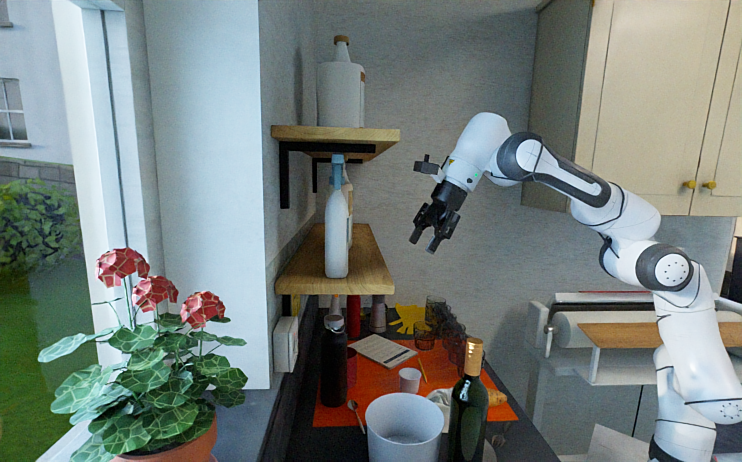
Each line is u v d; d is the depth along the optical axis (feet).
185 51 1.813
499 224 5.527
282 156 2.420
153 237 1.883
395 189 5.300
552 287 5.800
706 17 3.952
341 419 3.002
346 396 3.242
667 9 3.903
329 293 2.355
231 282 2.058
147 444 1.225
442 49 4.979
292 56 2.914
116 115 1.696
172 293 1.414
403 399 2.760
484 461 2.576
